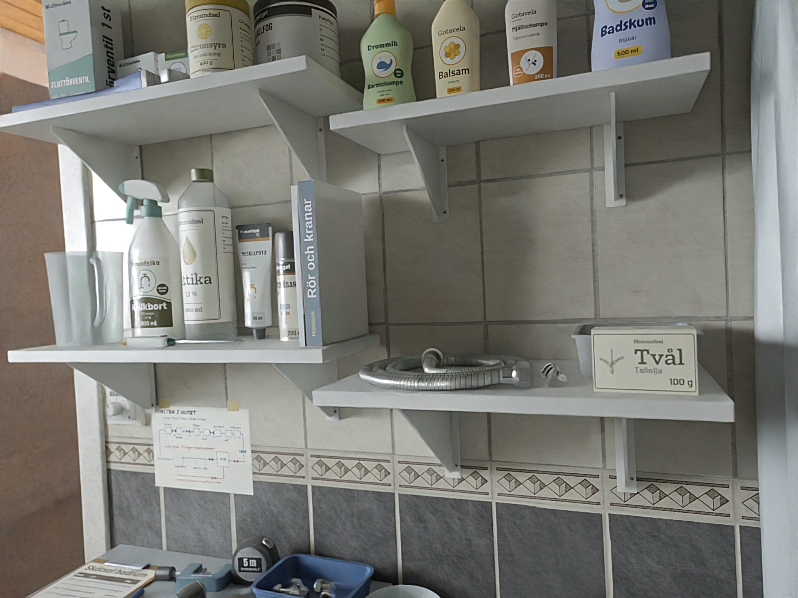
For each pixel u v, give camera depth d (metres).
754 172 0.661
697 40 0.731
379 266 0.897
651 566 0.779
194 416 1.035
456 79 0.736
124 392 1.010
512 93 0.646
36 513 1.874
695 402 0.525
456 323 0.858
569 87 0.625
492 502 0.852
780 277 0.623
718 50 0.724
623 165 0.765
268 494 0.989
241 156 0.975
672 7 0.739
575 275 0.795
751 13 0.710
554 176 0.799
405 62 0.768
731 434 0.739
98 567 1.011
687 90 0.643
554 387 0.614
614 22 0.665
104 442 1.110
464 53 0.731
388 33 0.762
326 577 0.914
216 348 0.793
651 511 0.776
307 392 0.859
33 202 1.900
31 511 1.859
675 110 0.722
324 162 0.917
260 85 0.760
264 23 0.795
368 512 0.923
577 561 0.813
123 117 0.873
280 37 0.785
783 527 0.634
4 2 1.969
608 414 0.551
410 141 0.734
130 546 1.094
